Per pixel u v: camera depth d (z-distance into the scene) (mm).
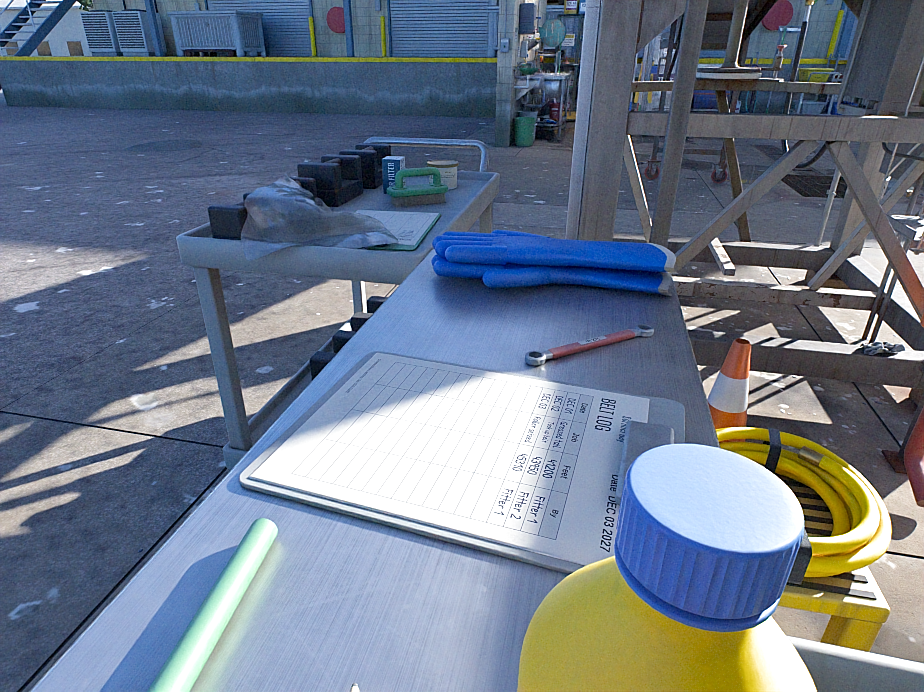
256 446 478
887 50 2278
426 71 11815
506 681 299
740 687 117
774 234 4214
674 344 647
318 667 306
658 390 559
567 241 816
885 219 1868
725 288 2734
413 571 363
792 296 2679
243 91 12881
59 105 14093
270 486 428
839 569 1104
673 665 119
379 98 12265
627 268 767
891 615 1352
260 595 347
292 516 406
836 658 911
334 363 606
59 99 14022
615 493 420
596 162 1960
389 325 691
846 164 1827
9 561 1493
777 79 3233
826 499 1300
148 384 2292
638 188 2547
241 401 1438
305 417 509
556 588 159
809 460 1357
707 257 3281
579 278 785
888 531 1175
